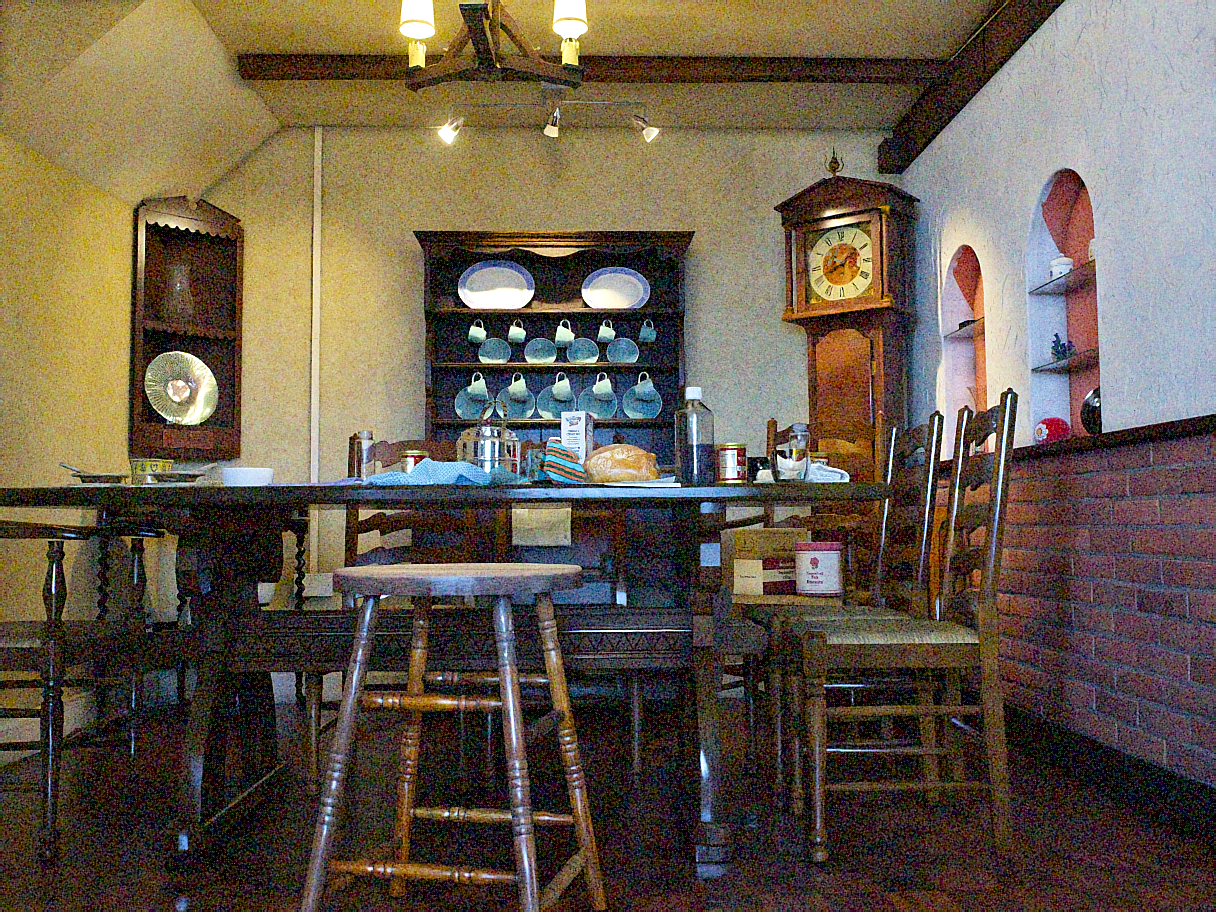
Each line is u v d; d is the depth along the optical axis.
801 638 2.425
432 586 1.696
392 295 4.503
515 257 4.490
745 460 2.313
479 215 4.538
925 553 2.750
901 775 3.044
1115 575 2.768
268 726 2.781
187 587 2.289
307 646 2.487
